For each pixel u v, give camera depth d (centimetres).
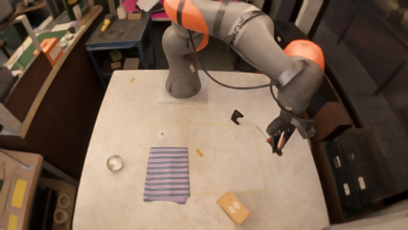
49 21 138.6
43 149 89.9
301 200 82.0
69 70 118.6
